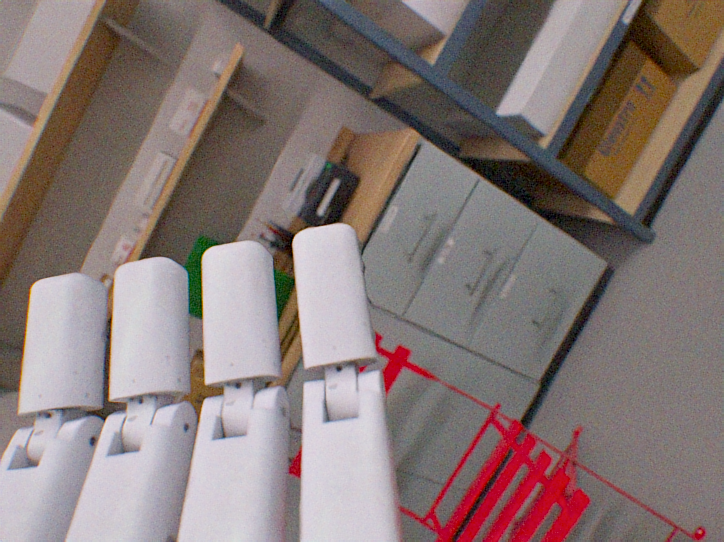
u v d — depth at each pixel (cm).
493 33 165.0
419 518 116.8
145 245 131.1
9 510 7.7
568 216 184.6
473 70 165.8
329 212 130.9
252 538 6.8
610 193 148.8
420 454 139.9
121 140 143.3
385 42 106.9
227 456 7.7
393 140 122.3
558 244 136.6
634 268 147.6
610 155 145.3
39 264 144.6
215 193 155.4
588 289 144.2
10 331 146.5
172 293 9.6
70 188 142.2
